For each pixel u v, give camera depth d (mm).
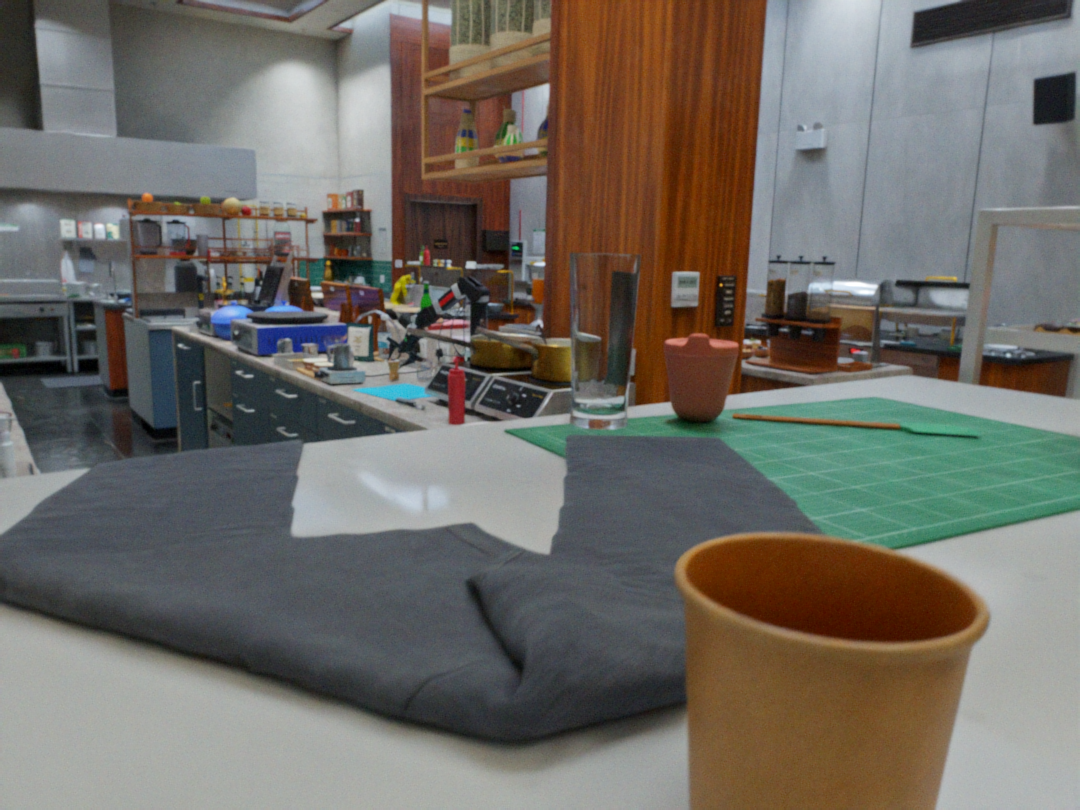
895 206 6715
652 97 2578
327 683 371
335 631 425
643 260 2675
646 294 2678
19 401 7862
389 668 376
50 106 8894
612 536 587
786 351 4776
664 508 652
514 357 2872
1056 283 5792
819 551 322
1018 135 5910
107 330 7987
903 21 6526
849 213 7059
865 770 245
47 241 9717
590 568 494
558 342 2796
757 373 4588
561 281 3040
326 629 425
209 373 4916
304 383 3436
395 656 402
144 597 435
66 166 8854
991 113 6047
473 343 2925
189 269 6928
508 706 334
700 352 955
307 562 519
